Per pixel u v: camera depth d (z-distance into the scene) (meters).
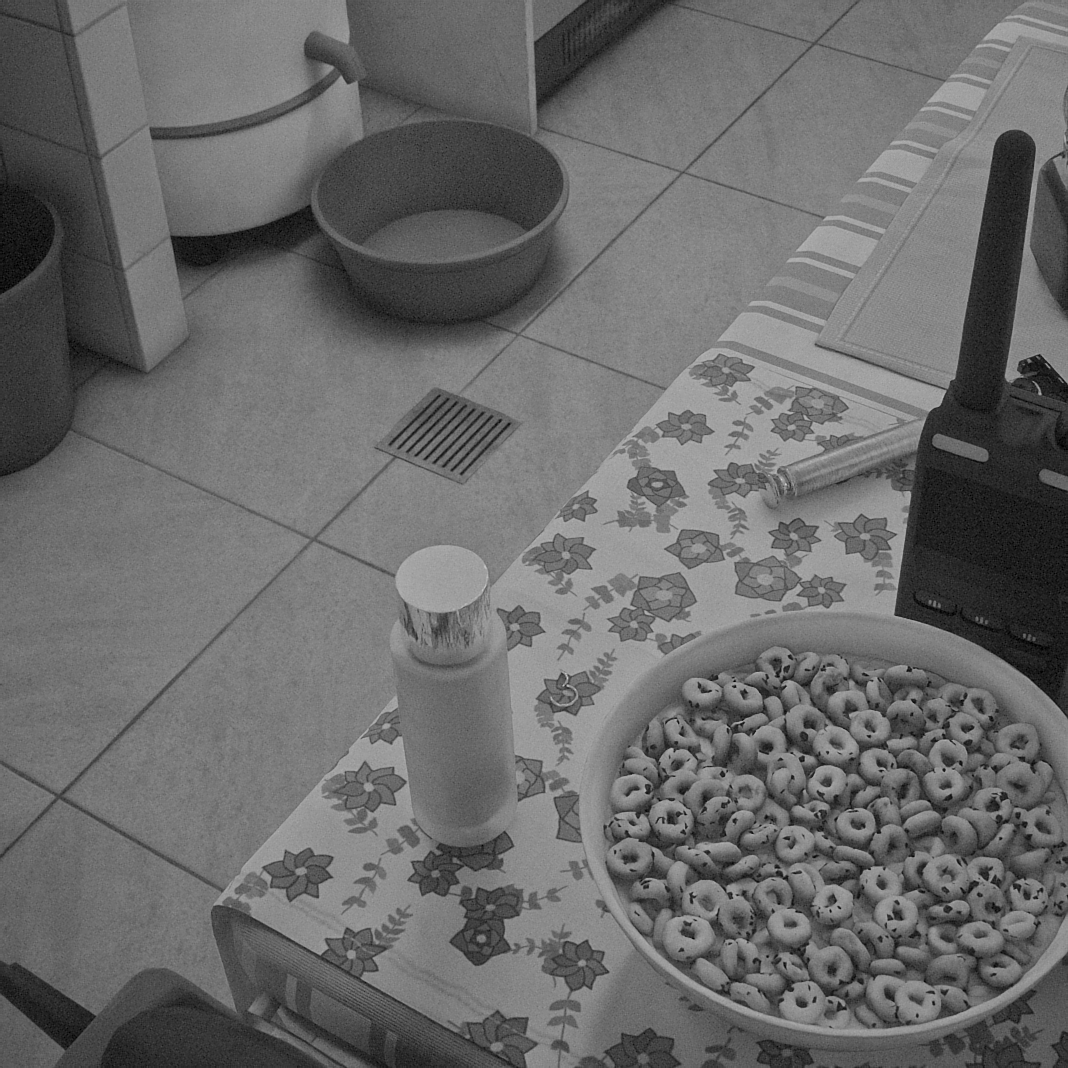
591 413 2.086
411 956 0.557
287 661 1.831
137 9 2.048
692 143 2.482
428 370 2.150
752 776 0.532
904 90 2.570
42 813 1.702
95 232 2.043
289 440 2.069
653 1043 0.533
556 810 0.596
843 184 2.402
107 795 1.716
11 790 1.722
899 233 0.818
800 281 0.795
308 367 2.161
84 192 2.008
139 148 2.002
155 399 2.129
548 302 2.236
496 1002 0.545
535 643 0.647
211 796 1.712
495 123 2.311
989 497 0.555
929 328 0.769
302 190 2.277
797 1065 0.526
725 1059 0.529
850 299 0.783
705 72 2.616
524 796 0.600
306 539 1.955
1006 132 0.491
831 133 2.492
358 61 2.159
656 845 0.522
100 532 1.972
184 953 1.588
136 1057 0.416
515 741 0.617
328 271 2.297
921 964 0.488
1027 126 0.881
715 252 2.300
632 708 0.549
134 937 1.601
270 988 0.566
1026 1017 0.534
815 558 0.674
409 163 2.338
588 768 0.528
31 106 1.964
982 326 0.528
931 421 0.553
